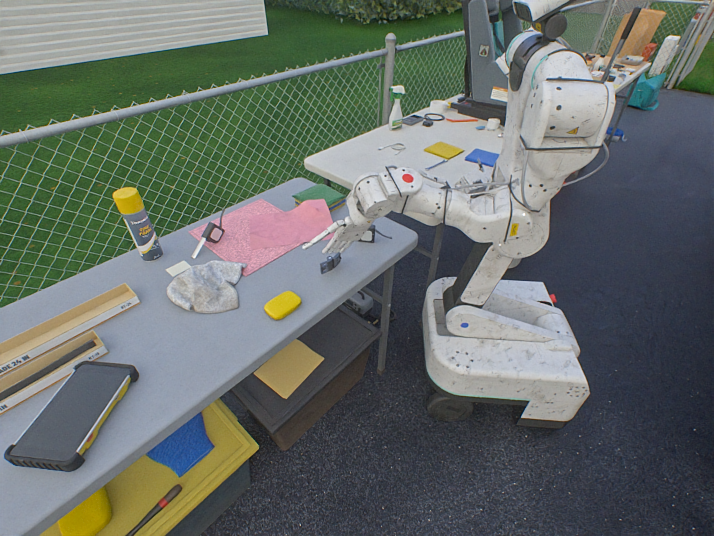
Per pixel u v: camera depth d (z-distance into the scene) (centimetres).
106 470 72.5
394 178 93.4
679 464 145.4
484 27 194.7
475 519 130.5
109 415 80.6
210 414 126.6
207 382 86.9
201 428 121.4
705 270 233.9
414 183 93.7
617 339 191.6
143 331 98.2
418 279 224.7
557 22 81.7
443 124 216.4
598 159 356.6
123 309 102.8
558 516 131.5
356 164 175.3
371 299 197.3
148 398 83.7
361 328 155.8
